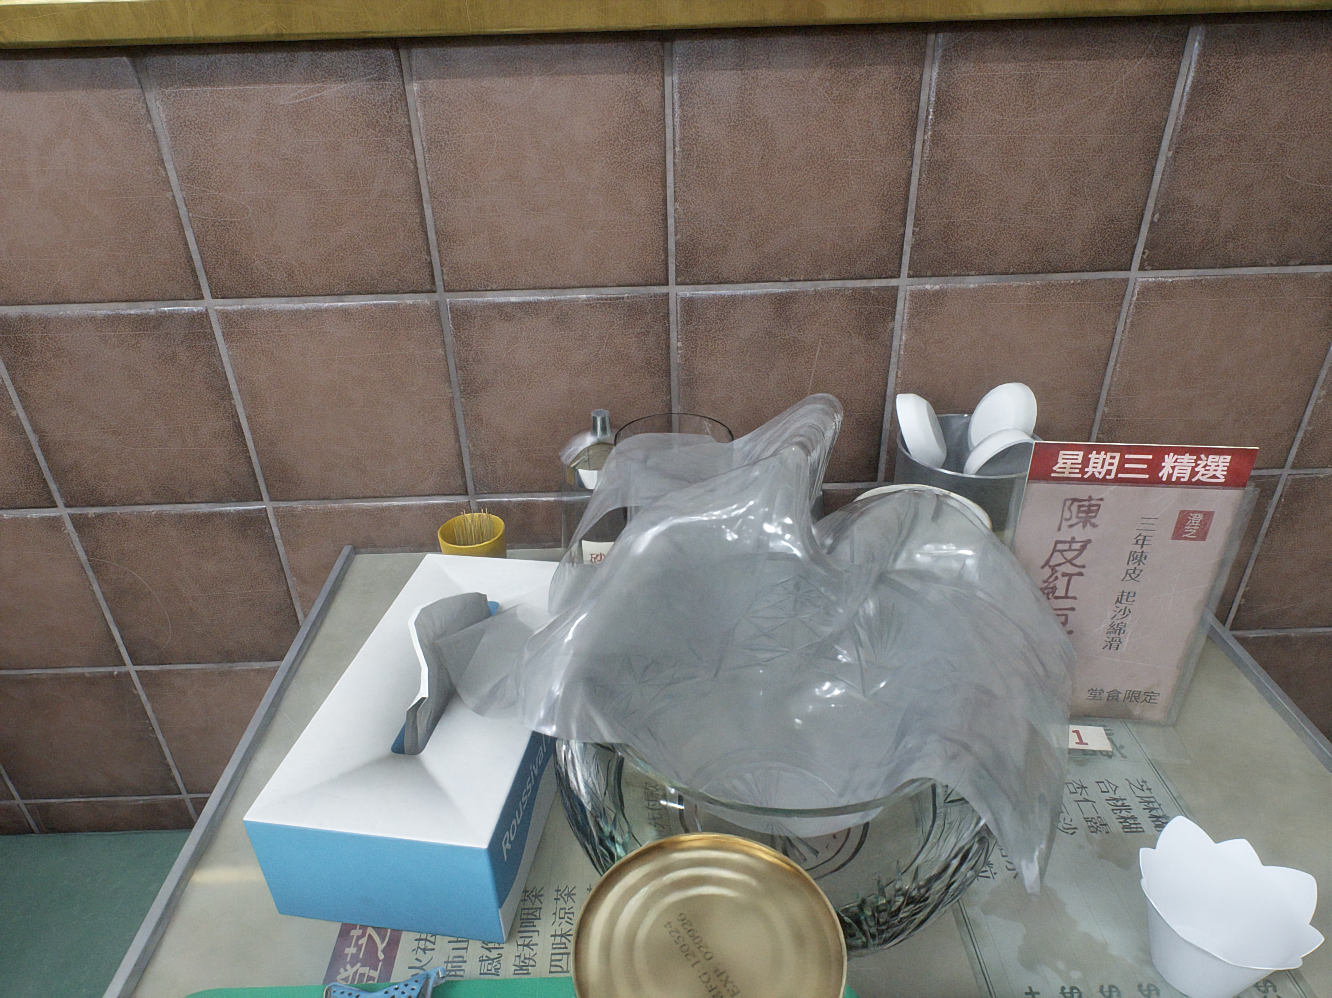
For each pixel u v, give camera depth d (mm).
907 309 602
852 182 559
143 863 797
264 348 607
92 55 515
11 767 803
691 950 255
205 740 791
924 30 517
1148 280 595
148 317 594
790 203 565
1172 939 352
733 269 585
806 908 266
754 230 573
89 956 720
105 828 846
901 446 574
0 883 783
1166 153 556
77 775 809
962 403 638
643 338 608
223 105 530
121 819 840
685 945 256
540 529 685
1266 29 520
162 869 791
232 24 489
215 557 692
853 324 606
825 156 551
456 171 551
